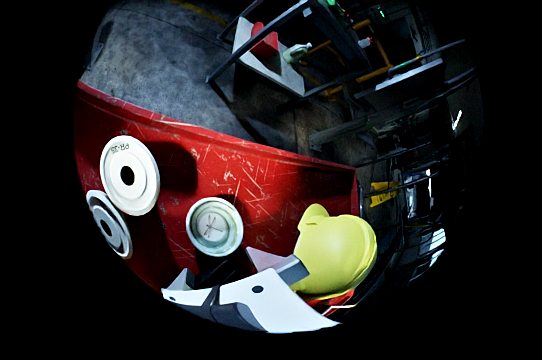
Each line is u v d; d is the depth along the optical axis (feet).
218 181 0.944
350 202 1.982
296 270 0.289
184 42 3.754
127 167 0.494
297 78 4.956
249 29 4.098
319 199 1.547
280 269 0.284
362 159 9.871
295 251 0.962
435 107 24.436
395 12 9.920
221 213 0.853
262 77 5.519
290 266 0.289
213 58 4.328
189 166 0.848
